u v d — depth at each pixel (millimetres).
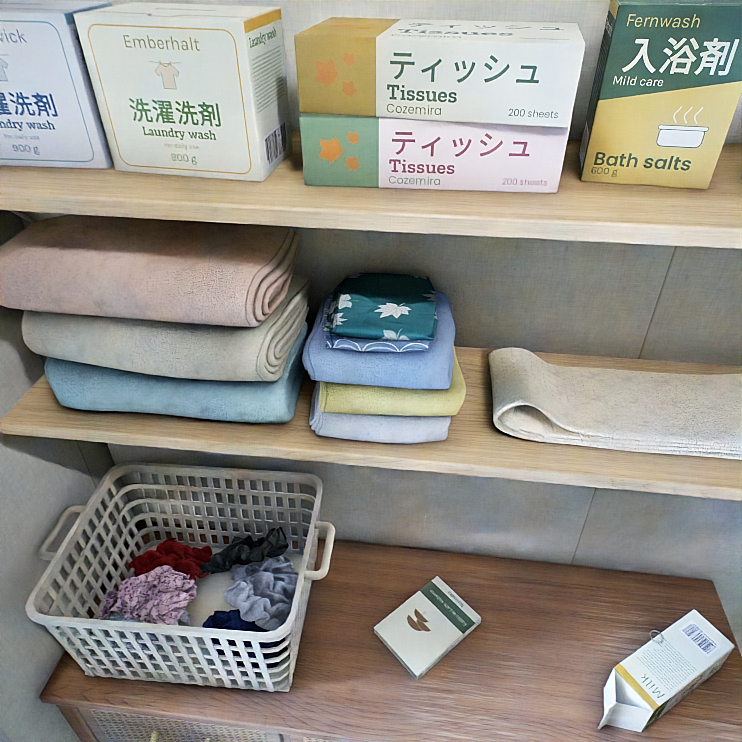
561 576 1087
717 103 498
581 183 554
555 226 488
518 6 600
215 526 1100
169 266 603
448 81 484
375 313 653
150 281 592
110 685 933
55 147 574
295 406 730
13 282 611
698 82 493
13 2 560
